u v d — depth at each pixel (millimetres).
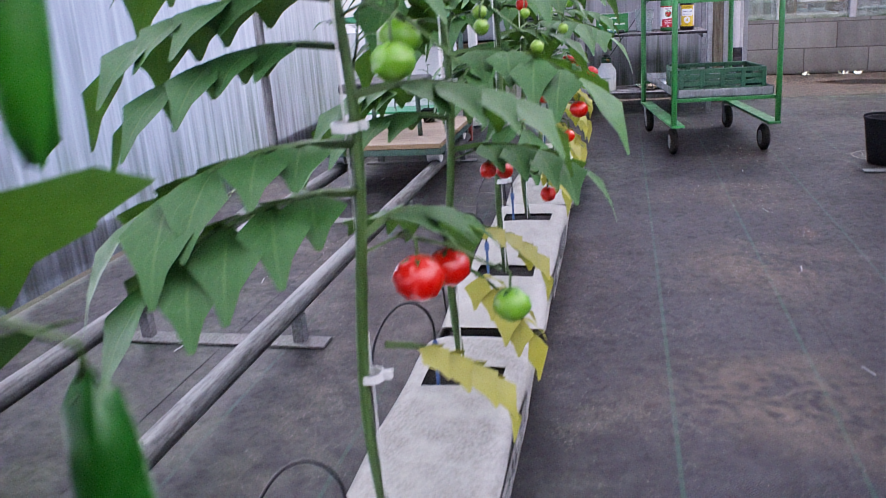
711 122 4506
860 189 2937
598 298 2090
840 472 1283
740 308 1959
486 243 1977
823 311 1901
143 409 1663
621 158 3737
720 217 2714
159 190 820
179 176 3128
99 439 346
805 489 1248
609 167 3571
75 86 2513
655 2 5272
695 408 1518
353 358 1842
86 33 2563
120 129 824
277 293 2292
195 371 1829
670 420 1483
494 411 1357
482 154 1290
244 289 2344
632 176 3376
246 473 1410
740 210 2779
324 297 2238
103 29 2650
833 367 1630
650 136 4221
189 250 727
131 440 359
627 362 1725
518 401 1414
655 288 2129
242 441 1517
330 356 1861
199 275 726
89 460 348
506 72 1199
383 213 950
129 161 2803
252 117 3754
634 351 1774
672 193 3063
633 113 5002
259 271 2499
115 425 352
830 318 1860
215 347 1951
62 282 2456
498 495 1155
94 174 459
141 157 2874
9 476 1441
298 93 4292
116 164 863
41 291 2362
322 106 4638
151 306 708
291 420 1583
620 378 1657
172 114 778
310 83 4457
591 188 3224
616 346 1805
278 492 1348
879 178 3073
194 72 811
